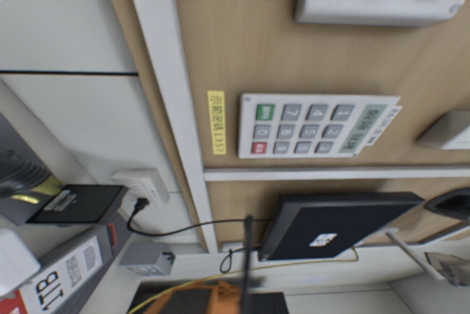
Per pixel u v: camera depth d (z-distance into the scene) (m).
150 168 0.295
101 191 0.239
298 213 0.278
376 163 0.274
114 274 0.349
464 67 0.171
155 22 0.123
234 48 0.150
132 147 0.259
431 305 1.153
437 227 0.497
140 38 0.142
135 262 0.367
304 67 0.164
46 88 0.191
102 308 0.315
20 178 0.154
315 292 1.397
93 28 0.155
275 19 0.137
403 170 0.267
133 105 0.211
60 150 0.241
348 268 0.990
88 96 0.200
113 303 0.345
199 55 0.153
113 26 0.155
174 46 0.135
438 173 0.275
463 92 0.191
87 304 0.282
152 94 0.177
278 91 0.180
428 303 1.170
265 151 0.211
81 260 0.243
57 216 0.205
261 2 0.129
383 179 0.307
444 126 0.209
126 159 0.277
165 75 0.150
